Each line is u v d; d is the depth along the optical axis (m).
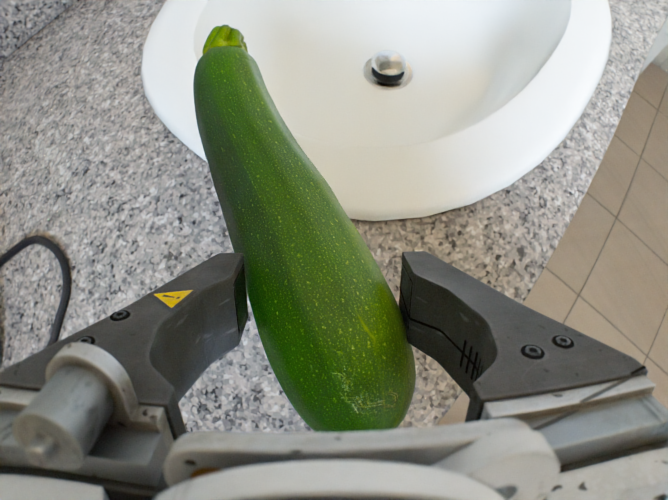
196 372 0.106
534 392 0.065
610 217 1.140
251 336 0.227
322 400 0.115
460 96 0.434
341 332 0.116
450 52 0.460
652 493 0.050
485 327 0.092
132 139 0.274
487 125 0.259
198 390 0.217
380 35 0.471
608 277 1.076
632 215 1.140
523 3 0.409
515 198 0.252
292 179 0.141
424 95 0.438
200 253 0.244
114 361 0.058
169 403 0.064
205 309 0.109
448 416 0.971
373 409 0.114
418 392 0.215
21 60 0.317
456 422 0.965
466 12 0.473
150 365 0.073
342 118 0.428
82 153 0.273
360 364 0.115
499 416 0.061
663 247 1.101
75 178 0.266
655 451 0.055
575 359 0.074
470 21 0.470
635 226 1.127
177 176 0.263
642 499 0.051
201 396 0.216
